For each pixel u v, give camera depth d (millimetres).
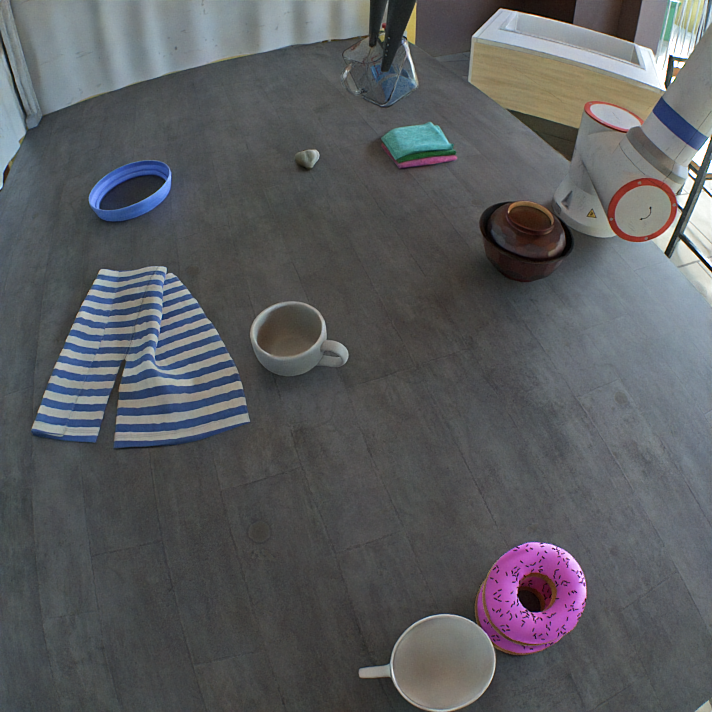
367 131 1078
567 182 848
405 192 922
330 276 782
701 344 690
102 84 1357
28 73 1188
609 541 512
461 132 1079
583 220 837
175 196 939
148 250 837
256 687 425
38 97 1281
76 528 526
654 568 484
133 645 444
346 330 715
